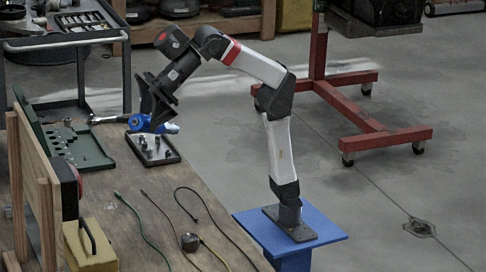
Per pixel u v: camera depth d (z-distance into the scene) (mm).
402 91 5637
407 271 3861
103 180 2662
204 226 2455
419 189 4514
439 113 5357
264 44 6300
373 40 6460
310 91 5581
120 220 2466
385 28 4433
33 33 3742
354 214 4271
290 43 6338
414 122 5229
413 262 3925
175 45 2190
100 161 2729
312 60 5291
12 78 5585
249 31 6330
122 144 2877
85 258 2059
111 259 2060
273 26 6344
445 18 6973
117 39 3783
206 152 4787
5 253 2276
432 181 4594
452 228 4191
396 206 4353
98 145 2850
